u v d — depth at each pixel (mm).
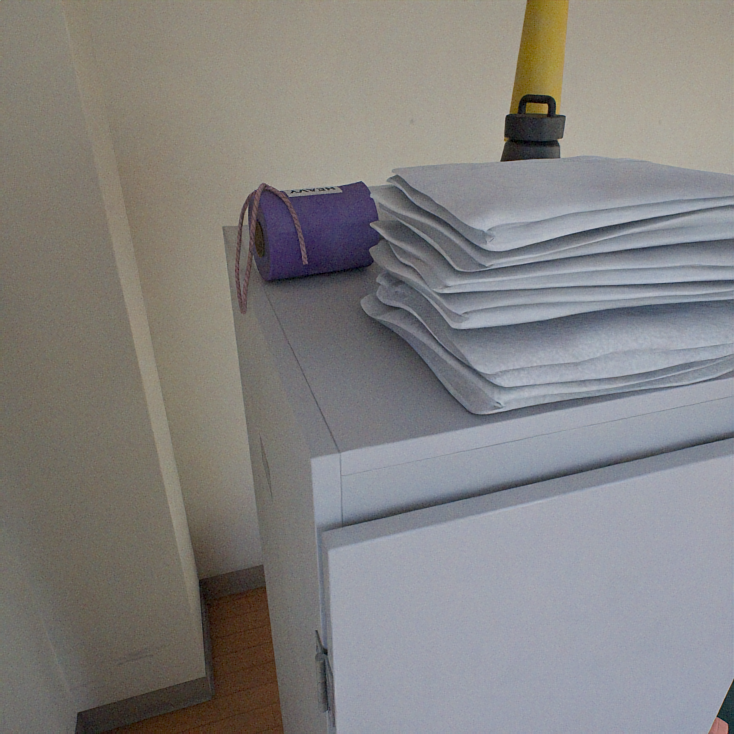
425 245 458
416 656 436
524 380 391
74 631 1602
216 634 2096
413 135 1692
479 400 401
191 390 1834
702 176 463
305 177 1649
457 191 430
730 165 2099
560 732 566
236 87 1494
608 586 476
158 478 1468
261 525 1045
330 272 679
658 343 421
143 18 1368
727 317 453
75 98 1057
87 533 1475
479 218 367
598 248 418
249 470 2040
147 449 1422
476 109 1715
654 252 441
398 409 408
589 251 416
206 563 2167
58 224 1140
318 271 649
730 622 574
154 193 1545
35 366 1249
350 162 1670
